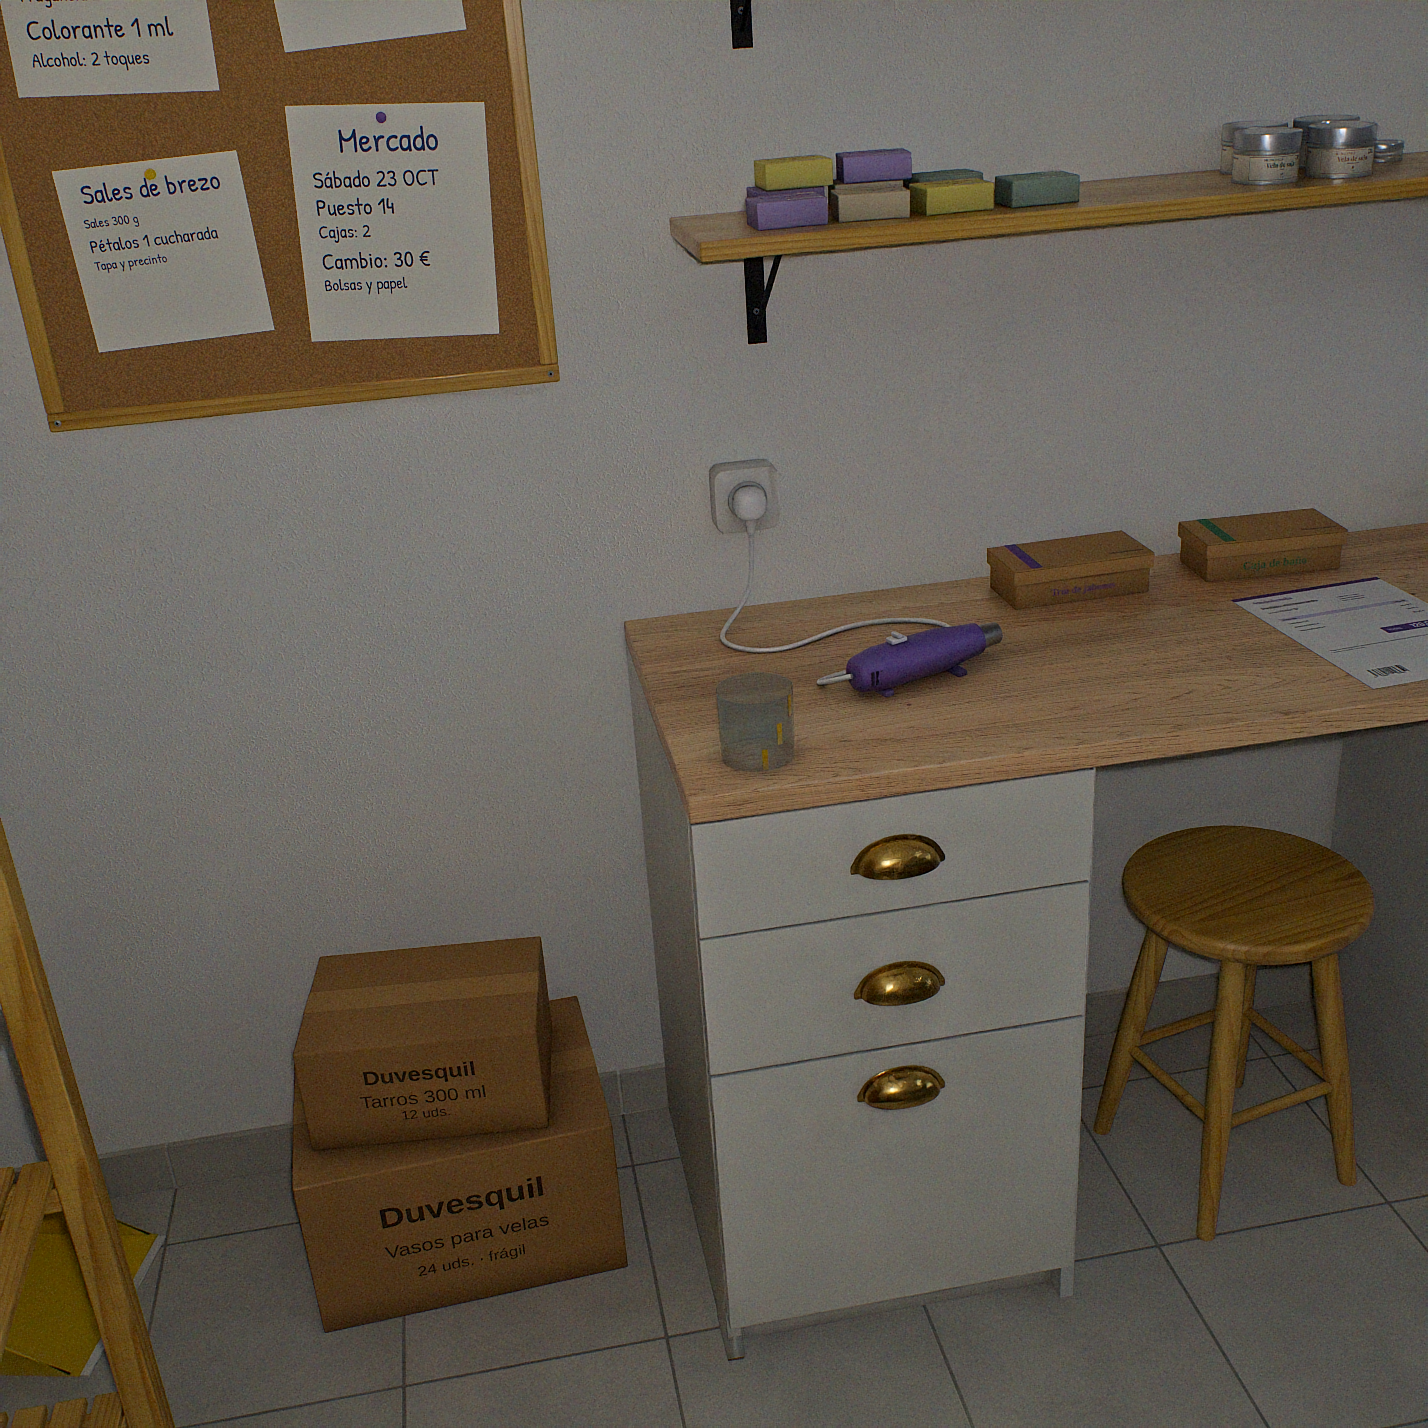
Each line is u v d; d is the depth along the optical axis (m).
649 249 1.908
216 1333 2.059
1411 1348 1.921
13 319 1.812
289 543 1.974
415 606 2.037
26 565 1.927
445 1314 2.065
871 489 2.084
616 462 2.007
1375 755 2.273
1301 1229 2.110
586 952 2.294
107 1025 2.202
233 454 1.918
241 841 2.126
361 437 1.937
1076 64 1.910
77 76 1.713
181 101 1.741
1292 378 2.128
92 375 1.840
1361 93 1.988
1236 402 2.128
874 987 1.733
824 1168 1.843
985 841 1.699
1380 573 2.067
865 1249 1.906
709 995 1.715
